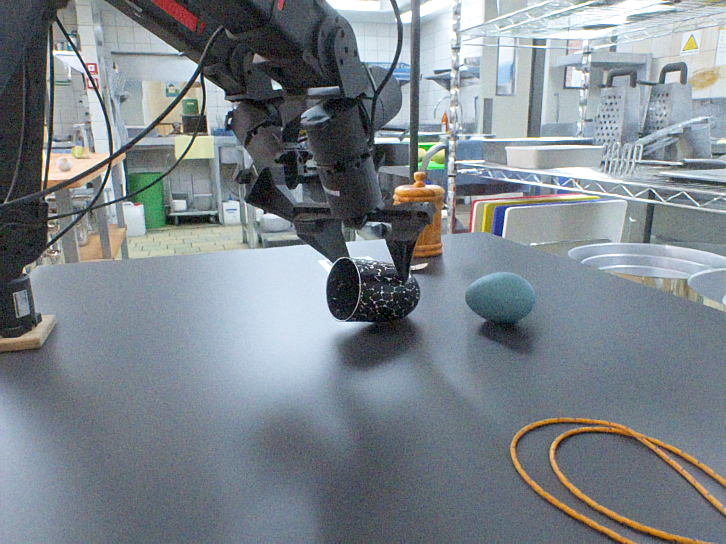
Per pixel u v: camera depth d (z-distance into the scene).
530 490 0.349
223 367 0.535
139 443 0.407
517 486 0.353
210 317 0.678
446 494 0.346
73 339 0.612
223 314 0.688
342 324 0.647
